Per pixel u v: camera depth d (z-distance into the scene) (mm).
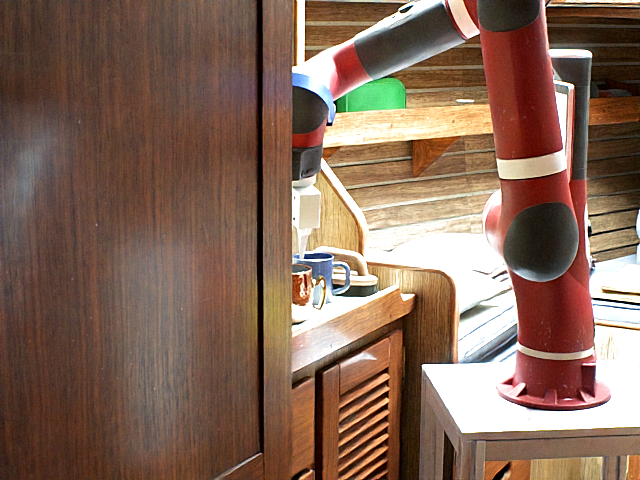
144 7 1016
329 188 2363
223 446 1202
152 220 1058
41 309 937
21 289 914
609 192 3766
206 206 1133
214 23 1114
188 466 1148
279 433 1296
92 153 974
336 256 2311
